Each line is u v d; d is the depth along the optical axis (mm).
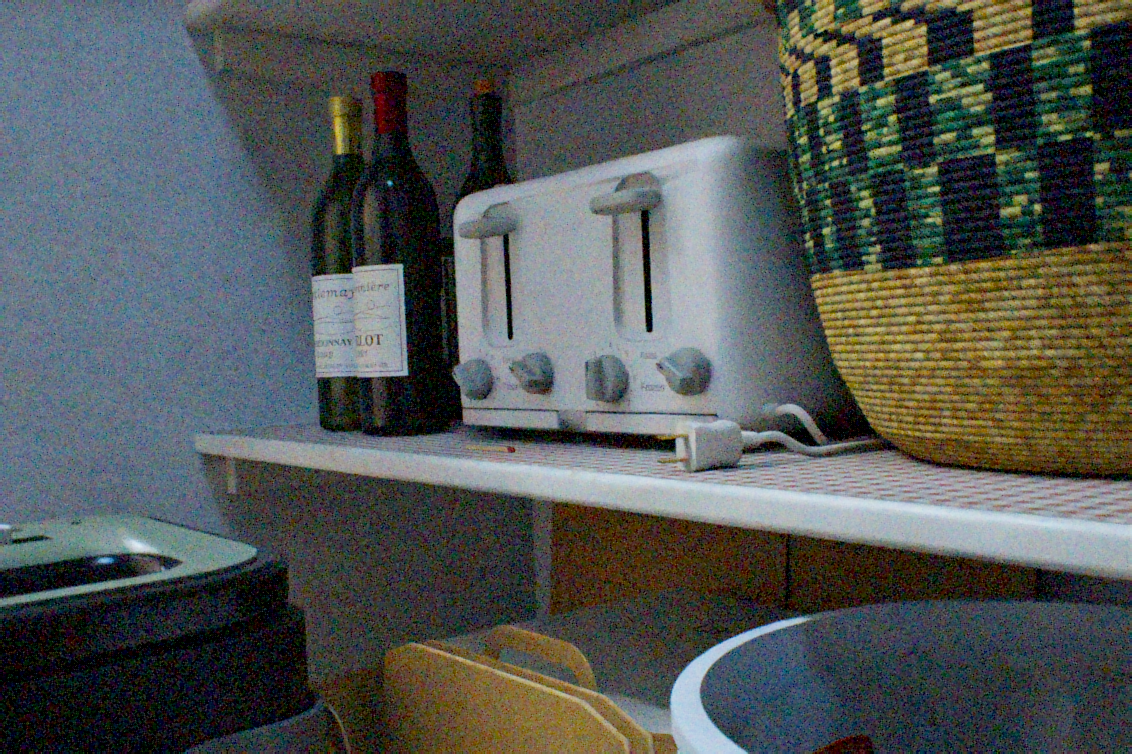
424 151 1264
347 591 1206
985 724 548
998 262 482
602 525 1201
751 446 612
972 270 492
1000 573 836
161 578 498
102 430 1053
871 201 529
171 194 1093
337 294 1004
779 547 1006
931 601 563
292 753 517
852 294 562
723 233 660
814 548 975
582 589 1224
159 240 1086
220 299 1122
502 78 1306
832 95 545
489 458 711
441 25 1133
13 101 1008
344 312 1004
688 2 1076
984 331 496
